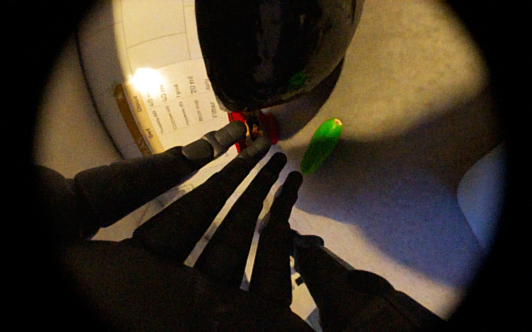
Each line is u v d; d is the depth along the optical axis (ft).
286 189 0.327
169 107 0.548
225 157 0.971
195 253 0.962
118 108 0.328
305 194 0.462
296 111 0.339
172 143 0.672
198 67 0.517
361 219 0.208
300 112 0.323
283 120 0.438
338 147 0.236
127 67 0.250
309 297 0.445
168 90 0.491
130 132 0.447
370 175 0.173
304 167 0.284
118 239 0.243
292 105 0.346
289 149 0.475
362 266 0.201
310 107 0.275
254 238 2.189
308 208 0.470
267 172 0.339
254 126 0.374
